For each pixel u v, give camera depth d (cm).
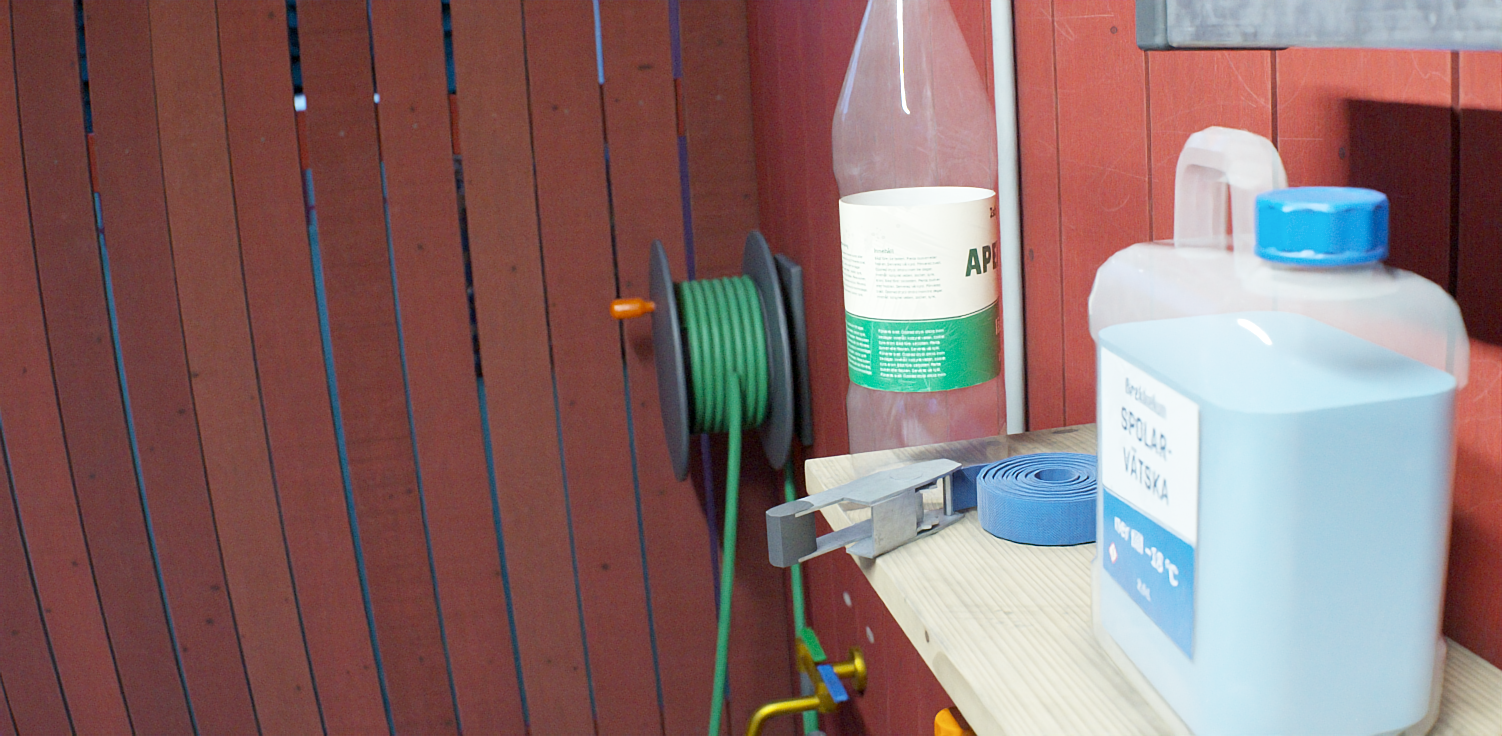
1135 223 83.4
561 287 214.1
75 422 198.1
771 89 198.3
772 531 65.9
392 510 213.7
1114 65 83.8
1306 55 62.5
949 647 56.6
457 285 210.1
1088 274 91.4
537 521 220.0
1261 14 47.2
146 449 201.8
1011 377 104.2
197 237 198.4
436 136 205.2
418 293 208.8
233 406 204.4
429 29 201.9
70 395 197.2
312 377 206.9
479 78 205.1
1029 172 100.3
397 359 209.7
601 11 207.8
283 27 196.2
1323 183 62.4
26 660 201.9
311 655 214.6
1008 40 99.1
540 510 219.8
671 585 227.7
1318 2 43.5
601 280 215.5
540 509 219.8
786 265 191.0
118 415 199.8
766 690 235.5
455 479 215.5
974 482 72.7
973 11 108.5
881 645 164.3
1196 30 52.1
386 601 216.1
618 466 221.6
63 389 196.7
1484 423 52.1
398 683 219.0
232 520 207.4
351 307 206.4
